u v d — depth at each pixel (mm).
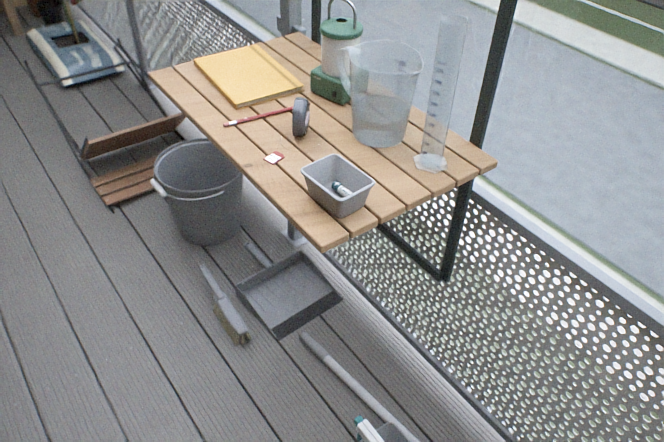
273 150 992
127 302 1702
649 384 957
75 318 1652
